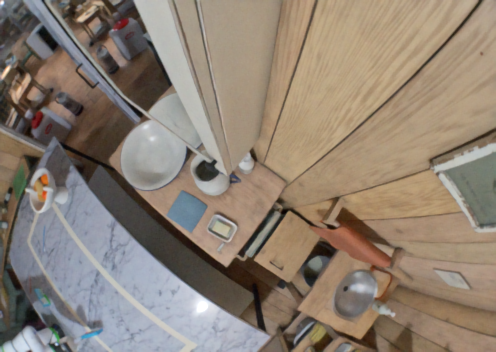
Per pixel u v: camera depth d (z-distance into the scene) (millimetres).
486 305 230
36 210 647
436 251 373
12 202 862
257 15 164
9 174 851
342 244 671
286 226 1170
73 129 1932
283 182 813
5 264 848
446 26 73
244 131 422
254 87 303
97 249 818
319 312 805
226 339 737
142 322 740
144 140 995
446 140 169
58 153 935
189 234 930
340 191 549
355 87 231
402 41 127
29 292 687
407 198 332
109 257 812
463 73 92
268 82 345
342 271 853
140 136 968
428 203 285
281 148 578
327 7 154
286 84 324
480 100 90
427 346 459
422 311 693
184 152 912
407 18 102
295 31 212
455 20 59
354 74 214
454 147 163
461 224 229
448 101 132
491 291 187
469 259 253
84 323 700
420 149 220
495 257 154
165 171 986
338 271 853
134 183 879
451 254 316
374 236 649
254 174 819
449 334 378
